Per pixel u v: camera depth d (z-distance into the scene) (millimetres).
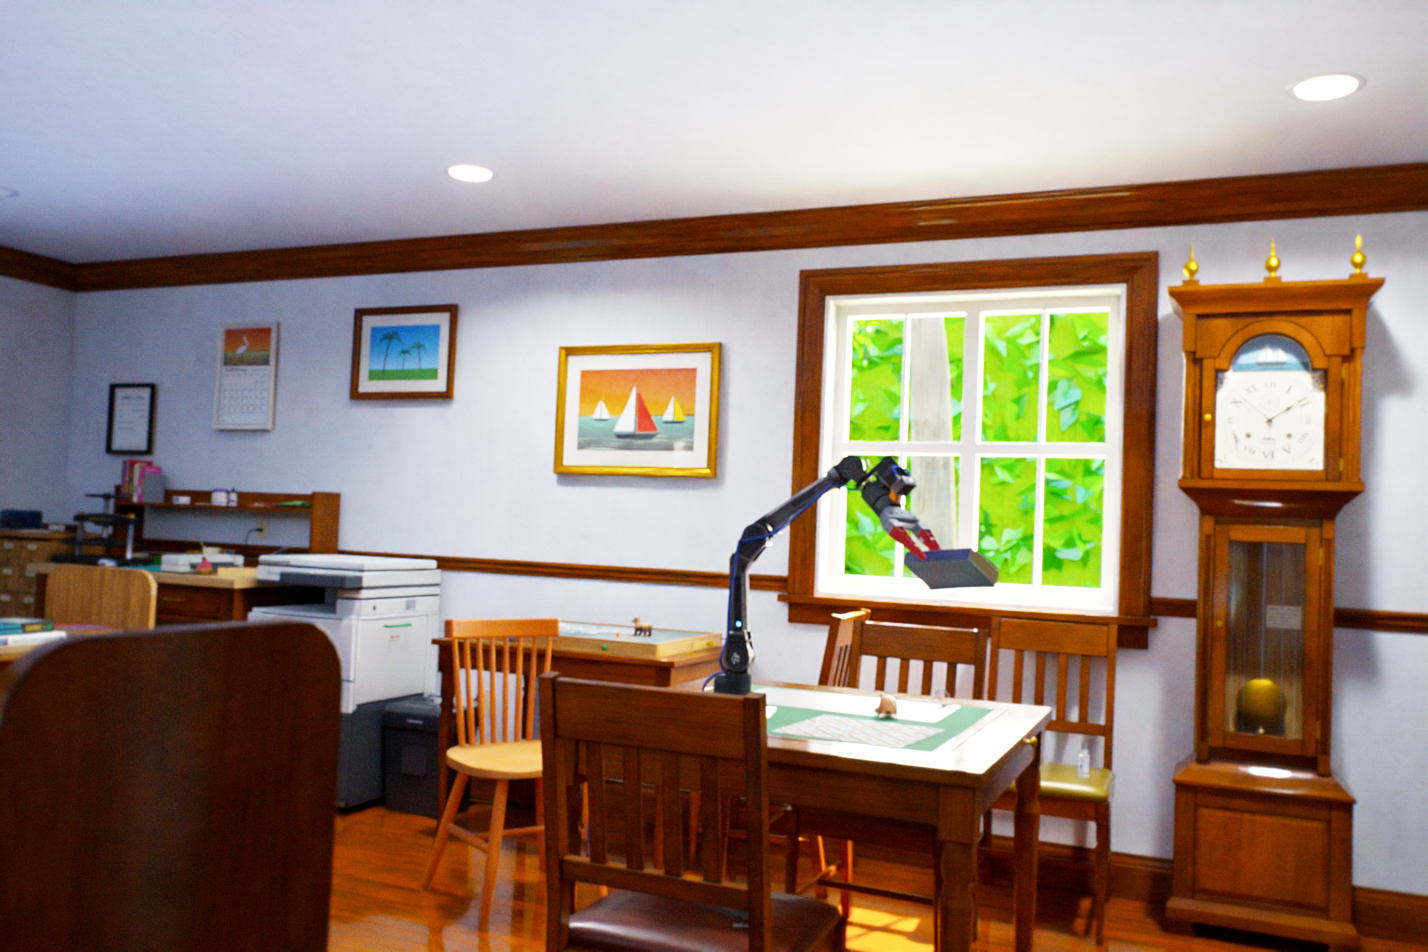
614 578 4790
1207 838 3585
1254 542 3816
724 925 2155
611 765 2500
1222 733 3616
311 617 4745
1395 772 3659
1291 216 3858
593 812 2066
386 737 4717
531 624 3937
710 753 1956
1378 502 3719
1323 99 3146
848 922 3581
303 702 992
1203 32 2786
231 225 5096
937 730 2607
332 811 1027
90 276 6069
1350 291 3488
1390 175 3688
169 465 5837
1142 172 3852
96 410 6066
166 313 5904
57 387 6082
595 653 4039
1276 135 3457
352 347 5358
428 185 4351
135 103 3591
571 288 4960
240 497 5577
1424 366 3690
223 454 5696
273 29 2994
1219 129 3427
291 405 5542
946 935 2194
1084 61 2983
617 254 4862
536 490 4973
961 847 2196
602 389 4844
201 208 4826
